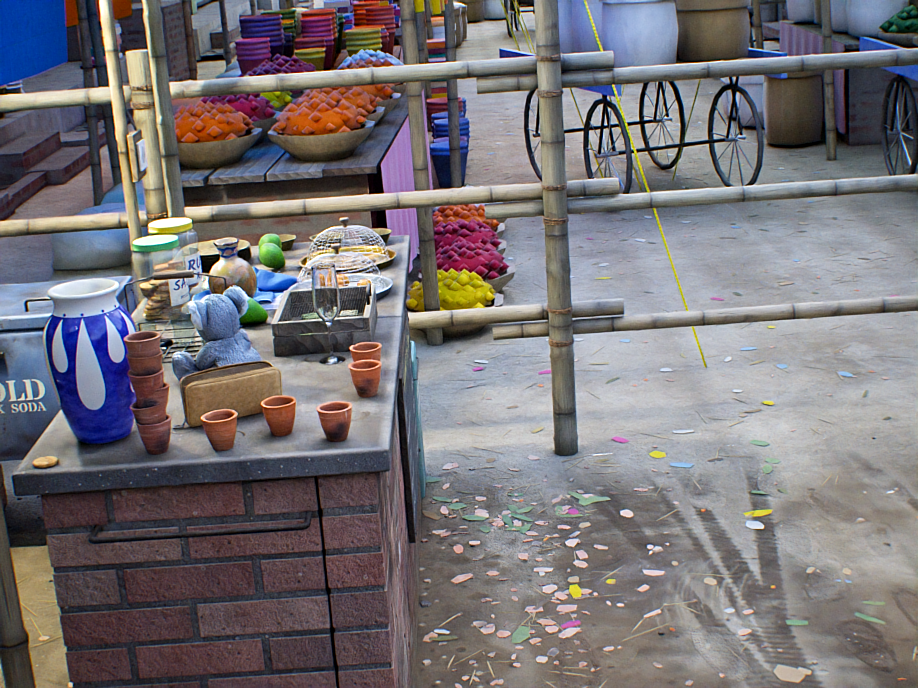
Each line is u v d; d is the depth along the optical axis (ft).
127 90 15.680
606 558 13.994
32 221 16.077
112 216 16.069
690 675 11.809
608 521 14.811
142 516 9.229
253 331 11.812
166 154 15.243
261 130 21.776
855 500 14.882
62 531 9.258
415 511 12.877
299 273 13.596
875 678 11.560
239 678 9.550
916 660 11.783
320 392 10.203
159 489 9.179
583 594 13.309
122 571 9.339
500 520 15.003
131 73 15.406
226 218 16.076
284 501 9.214
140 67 15.375
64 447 9.476
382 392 10.108
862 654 11.920
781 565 13.589
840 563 13.543
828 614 12.621
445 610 13.193
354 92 22.636
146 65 15.402
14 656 9.273
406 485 12.388
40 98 15.677
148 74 15.438
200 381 9.567
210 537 9.271
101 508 9.203
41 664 12.717
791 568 13.515
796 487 15.306
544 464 16.414
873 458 15.914
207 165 21.304
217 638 9.479
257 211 16.049
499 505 15.394
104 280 9.526
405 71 15.659
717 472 15.845
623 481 15.790
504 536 14.634
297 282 12.627
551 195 15.824
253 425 9.639
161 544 9.275
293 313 11.994
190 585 9.358
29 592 14.125
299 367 10.796
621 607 13.027
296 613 9.428
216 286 12.236
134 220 14.928
